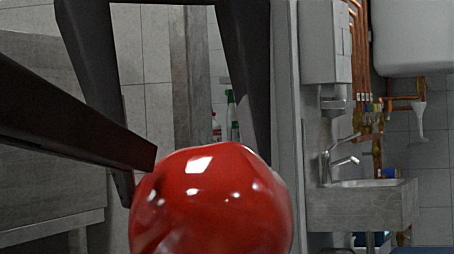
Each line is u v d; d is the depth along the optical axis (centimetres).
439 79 479.5
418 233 485.0
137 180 209.2
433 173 481.7
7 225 168.9
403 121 486.3
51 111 36.8
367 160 439.8
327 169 342.8
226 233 42.1
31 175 177.5
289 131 315.9
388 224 317.3
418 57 429.4
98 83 47.8
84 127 38.7
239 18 52.3
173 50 204.2
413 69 431.9
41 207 180.4
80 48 48.4
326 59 325.0
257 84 51.0
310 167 331.6
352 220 321.5
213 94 521.8
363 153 426.2
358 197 320.6
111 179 211.4
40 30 216.7
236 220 42.1
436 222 481.8
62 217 188.2
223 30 53.8
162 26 206.3
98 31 49.0
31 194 177.2
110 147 40.4
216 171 42.8
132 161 42.0
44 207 181.5
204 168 43.0
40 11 216.6
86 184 198.2
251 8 52.9
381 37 440.9
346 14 344.5
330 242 360.8
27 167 176.3
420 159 483.8
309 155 331.0
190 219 42.1
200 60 209.8
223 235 42.1
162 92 206.6
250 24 52.4
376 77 472.5
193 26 206.6
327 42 324.7
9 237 169.4
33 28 217.4
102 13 49.5
